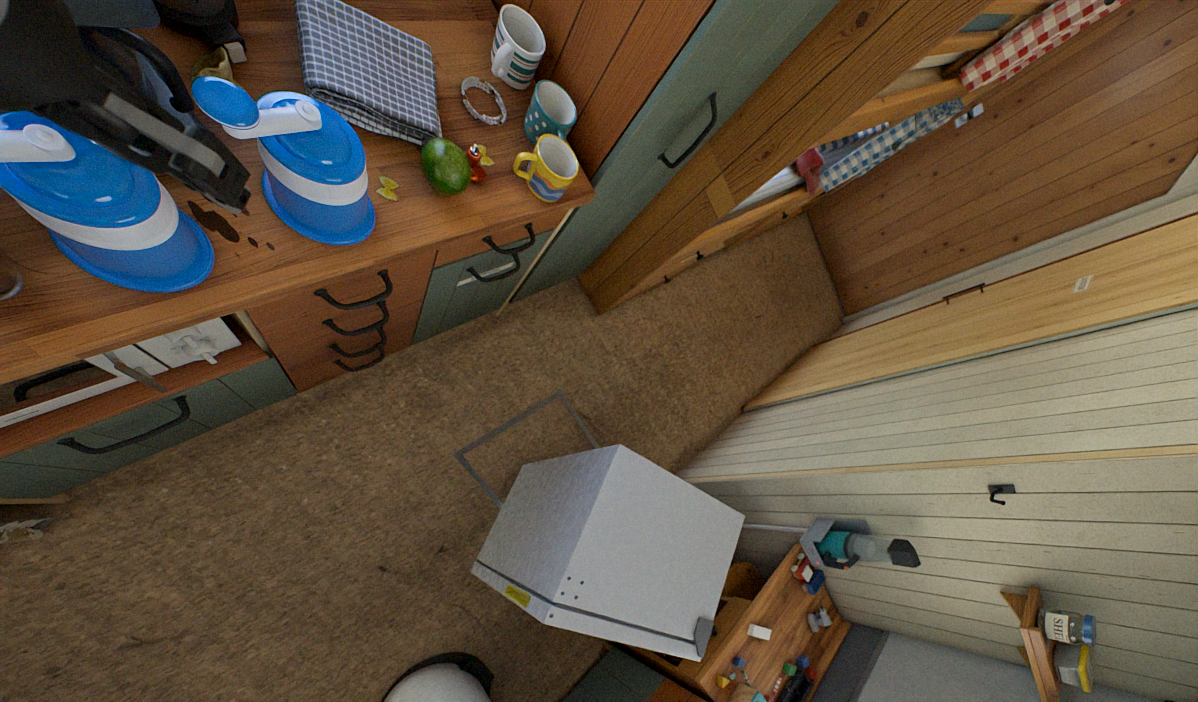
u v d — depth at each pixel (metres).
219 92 0.440
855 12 0.820
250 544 1.206
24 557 0.976
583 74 0.832
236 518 1.191
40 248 0.501
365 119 0.682
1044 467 0.936
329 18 0.626
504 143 0.843
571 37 0.801
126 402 0.758
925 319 2.183
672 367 2.189
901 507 1.262
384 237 0.714
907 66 0.821
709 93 0.860
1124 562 0.954
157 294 0.556
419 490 1.469
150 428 0.890
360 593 1.359
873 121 1.152
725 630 1.469
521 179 0.862
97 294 0.526
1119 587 0.997
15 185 0.403
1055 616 1.059
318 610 1.294
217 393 0.910
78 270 0.517
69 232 0.446
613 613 1.012
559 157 0.858
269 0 0.632
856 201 2.748
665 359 2.162
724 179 1.182
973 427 1.187
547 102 0.854
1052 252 2.172
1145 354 1.080
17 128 0.397
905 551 1.221
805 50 0.902
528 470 1.576
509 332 1.677
